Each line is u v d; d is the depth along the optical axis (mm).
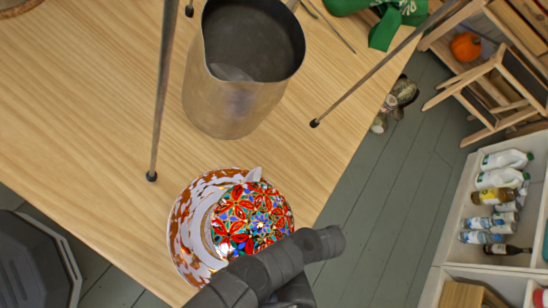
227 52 408
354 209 1530
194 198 360
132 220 337
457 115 2064
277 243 167
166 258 340
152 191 354
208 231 290
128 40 393
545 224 1283
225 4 305
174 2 112
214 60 421
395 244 1568
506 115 2106
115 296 1050
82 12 380
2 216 827
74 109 346
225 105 310
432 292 1495
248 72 439
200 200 364
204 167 385
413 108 1912
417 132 1871
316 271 1359
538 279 1141
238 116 326
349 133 492
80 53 366
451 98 2092
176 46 417
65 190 321
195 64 298
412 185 1727
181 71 409
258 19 338
